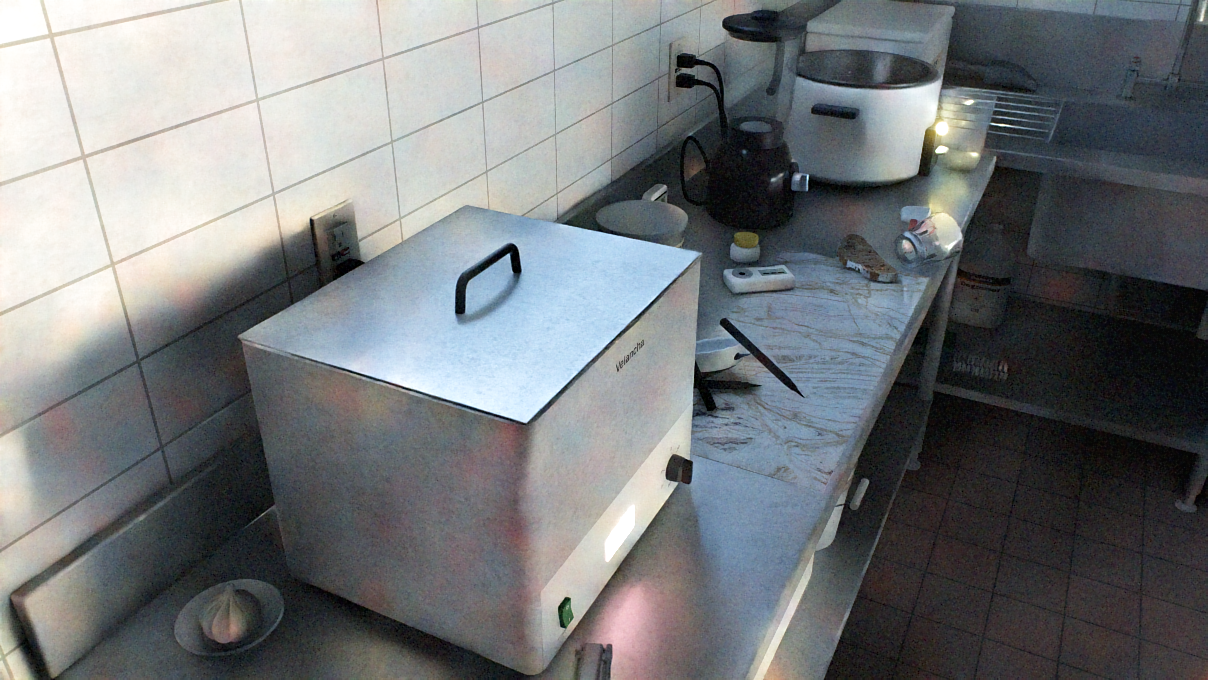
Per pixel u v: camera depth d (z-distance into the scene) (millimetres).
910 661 2018
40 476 850
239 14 931
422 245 1025
